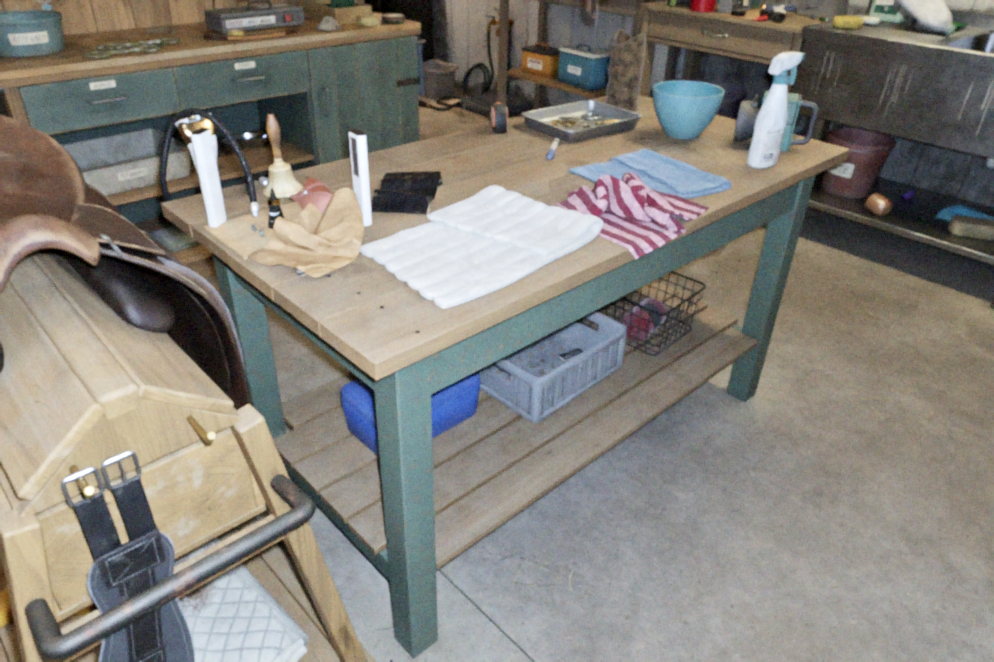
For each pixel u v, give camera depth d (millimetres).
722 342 2094
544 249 1246
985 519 1843
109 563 780
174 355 903
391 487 1242
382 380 1123
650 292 2341
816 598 1623
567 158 1733
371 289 1156
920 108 2712
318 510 1808
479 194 1448
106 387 749
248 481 942
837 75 2889
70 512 784
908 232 2914
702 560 1706
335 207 1298
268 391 1675
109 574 785
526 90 5019
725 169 1695
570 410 1804
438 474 1598
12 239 777
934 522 1829
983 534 1799
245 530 954
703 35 3324
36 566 738
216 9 2694
